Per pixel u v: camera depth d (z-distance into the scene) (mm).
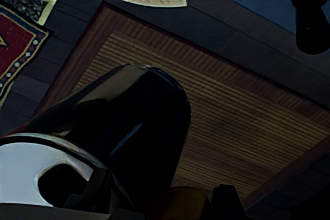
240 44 1848
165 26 1803
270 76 1964
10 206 113
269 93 2029
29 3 1760
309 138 2235
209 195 2632
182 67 1945
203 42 1850
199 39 1840
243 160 2383
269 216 2788
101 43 1871
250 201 2662
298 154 2329
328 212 2453
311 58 1880
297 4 582
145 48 1880
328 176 2467
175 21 1783
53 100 2126
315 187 2546
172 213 191
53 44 1892
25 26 1817
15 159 208
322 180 2496
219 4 1716
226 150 2329
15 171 211
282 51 1862
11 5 1764
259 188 2562
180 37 1836
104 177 179
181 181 2543
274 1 589
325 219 2454
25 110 2193
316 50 567
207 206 185
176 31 1818
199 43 1856
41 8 1768
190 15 1759
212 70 1949
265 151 2322
